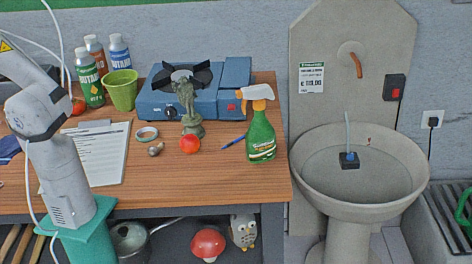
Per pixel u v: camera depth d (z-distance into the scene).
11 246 1.755
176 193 1.100
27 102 0.804
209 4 1.489
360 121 1.721
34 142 0.836
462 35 1.565
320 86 1.624
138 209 1.155
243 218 1.626
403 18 1.481
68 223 0.971
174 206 1.109
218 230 1.779
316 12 1.466
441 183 1.922
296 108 1.683
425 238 1.787
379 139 1.699
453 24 1.541
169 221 1.713
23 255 1.724
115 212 1.160
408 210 1.974
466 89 1.693
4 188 1.150
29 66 0.849
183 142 1.208
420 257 1.854
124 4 1.486
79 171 0.936
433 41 1.577
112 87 1.360
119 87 1.359
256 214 1.841
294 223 2.049
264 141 1.141
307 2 1.489
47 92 0.837
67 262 1.684
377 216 1.387
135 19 1.517
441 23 1.538
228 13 1.508
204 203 1.103
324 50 1.545
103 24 1.526
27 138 0.828
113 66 1.495
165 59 1.605
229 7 1.496
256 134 1.127
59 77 1.643
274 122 1.340
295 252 2.021
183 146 1.209
